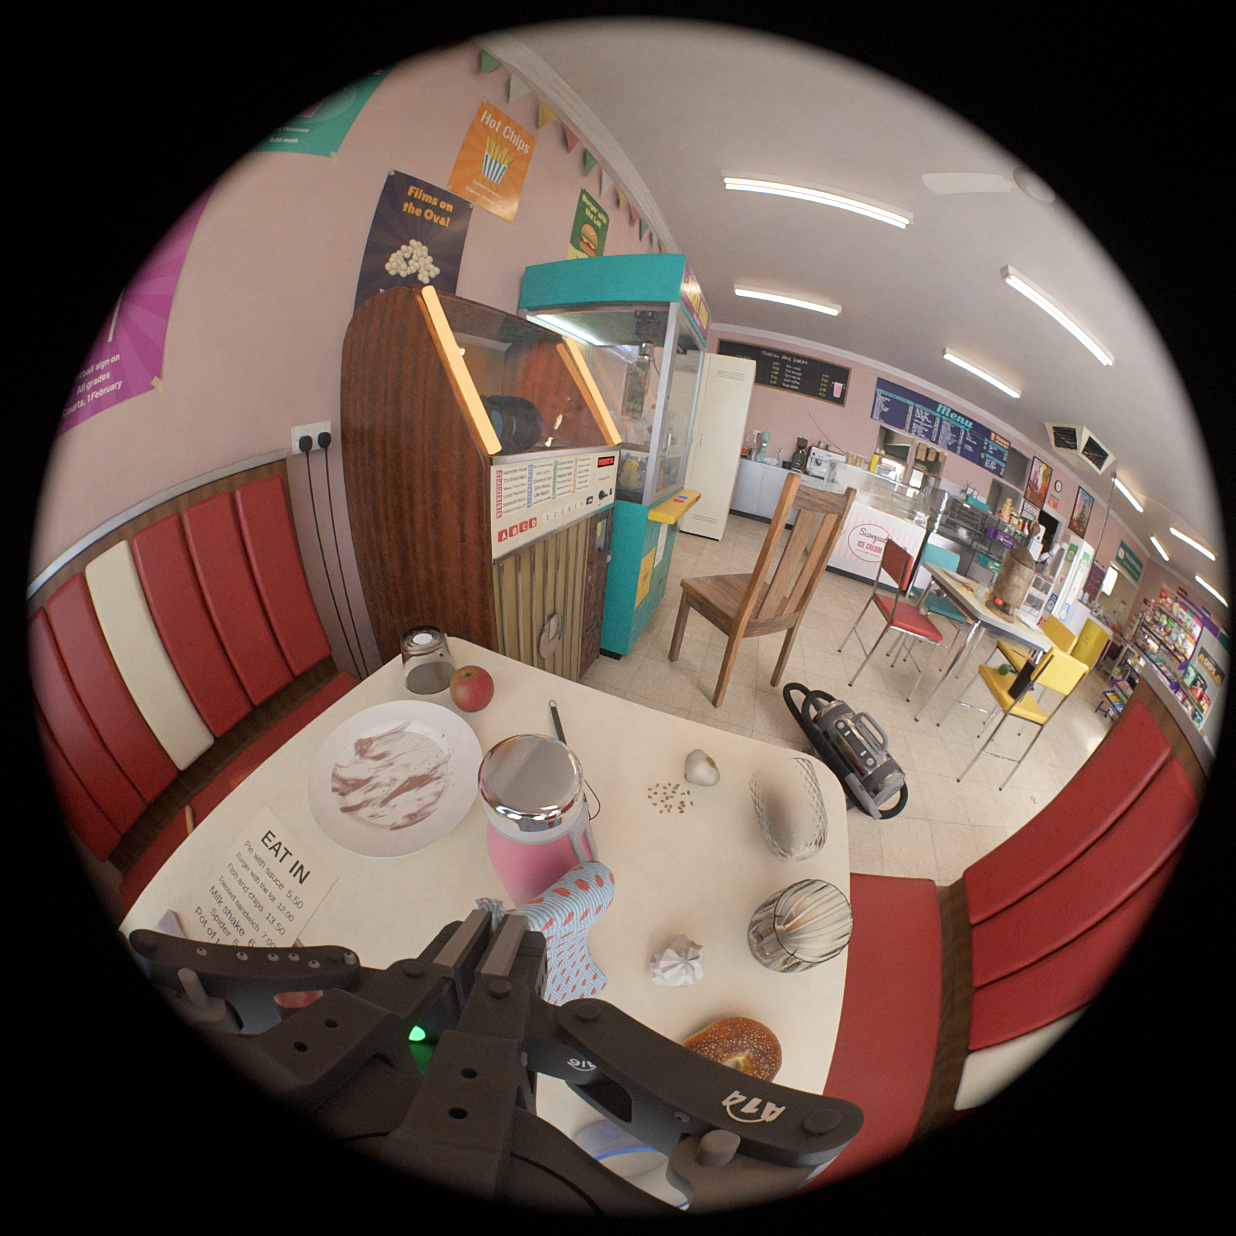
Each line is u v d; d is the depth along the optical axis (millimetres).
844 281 1978
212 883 121
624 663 1792
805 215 1221
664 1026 163
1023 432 2934
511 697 491
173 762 302
